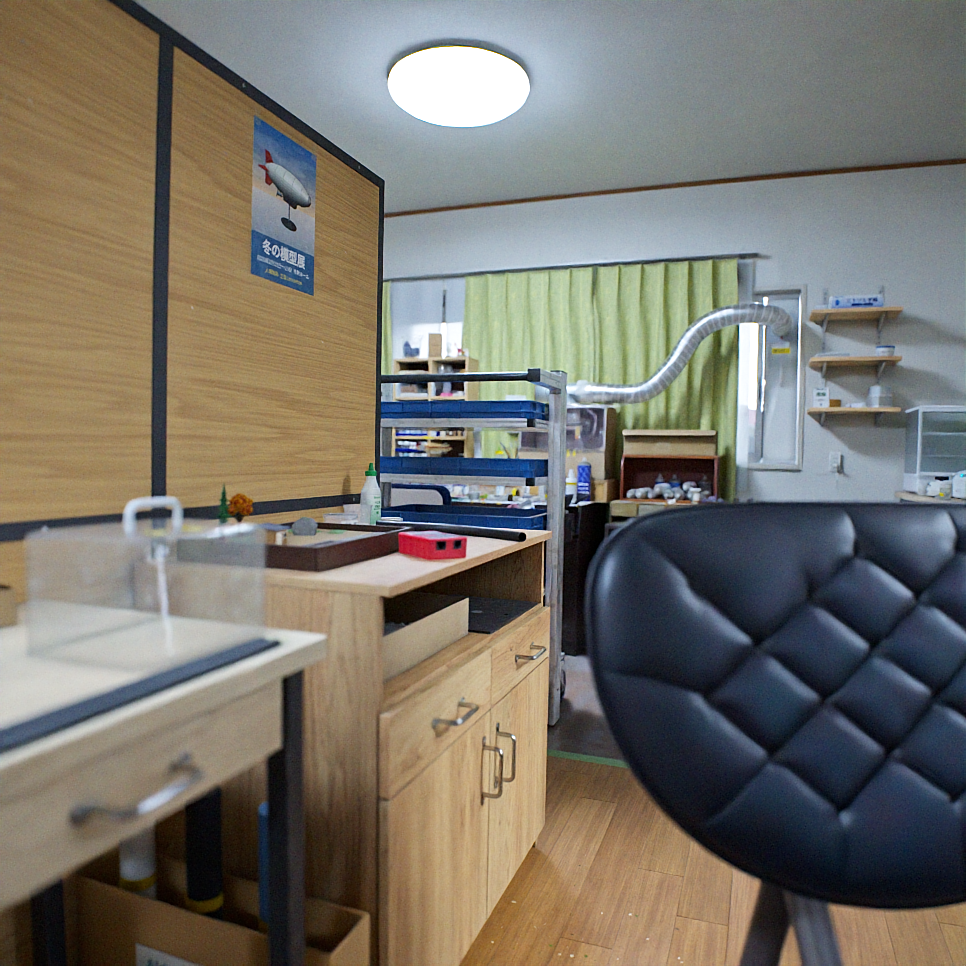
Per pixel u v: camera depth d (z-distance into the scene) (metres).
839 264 3.710
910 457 3.432
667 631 0.768
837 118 3.137
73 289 1.020
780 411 3.914
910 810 0.783
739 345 3.814
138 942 0.982
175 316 1.205
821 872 0.760
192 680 0.645
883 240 3.635
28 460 0.965
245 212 1.359
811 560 0.842
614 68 2.790
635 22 2.480
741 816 0.749
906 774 0.798
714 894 1.551
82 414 1.043
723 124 3.241
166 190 1.171
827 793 0.777
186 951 0.952
